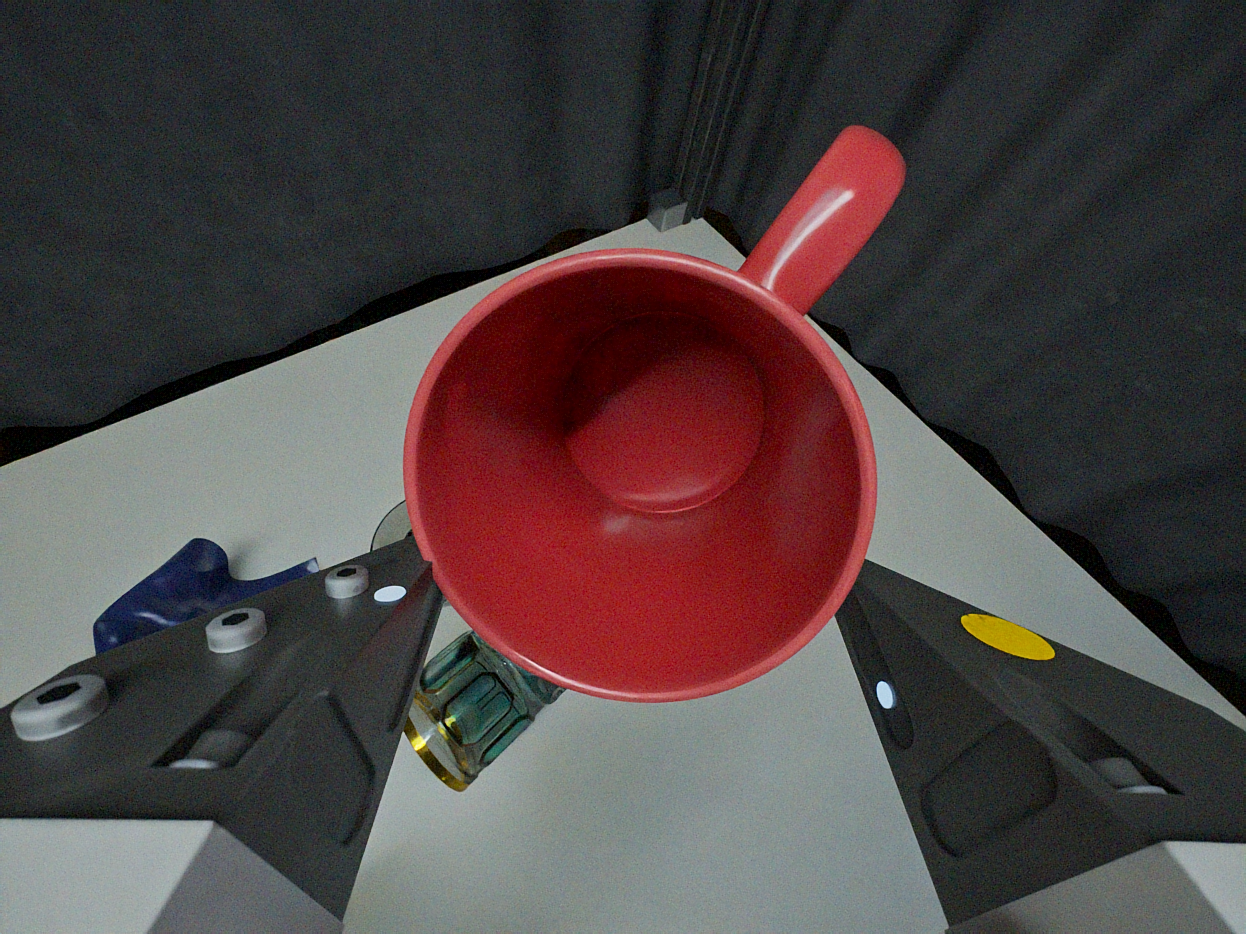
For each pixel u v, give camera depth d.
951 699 0.066
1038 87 0.350
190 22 0.286
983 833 0.060
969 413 0.509
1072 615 0.451
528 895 0.311
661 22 0.464
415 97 0.388
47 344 0.363
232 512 0.399
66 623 0.349
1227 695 0.638
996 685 0.063
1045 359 0.428
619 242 0.614
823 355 0.064
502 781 0.337
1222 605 0.428
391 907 0.301
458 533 0.093
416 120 0.403
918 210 0.451
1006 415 0.488
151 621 0.290
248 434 0.433
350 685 0.057
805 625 0.077
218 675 0.054
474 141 0.434
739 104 0.554
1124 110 0.319
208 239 0.372
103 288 0.362
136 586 0.298
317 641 0.061
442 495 0.089
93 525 0.382
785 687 0.390
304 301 0.461
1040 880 0.052
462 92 0.396
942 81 0.386
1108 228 0.350
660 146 0.597
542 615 0.100
